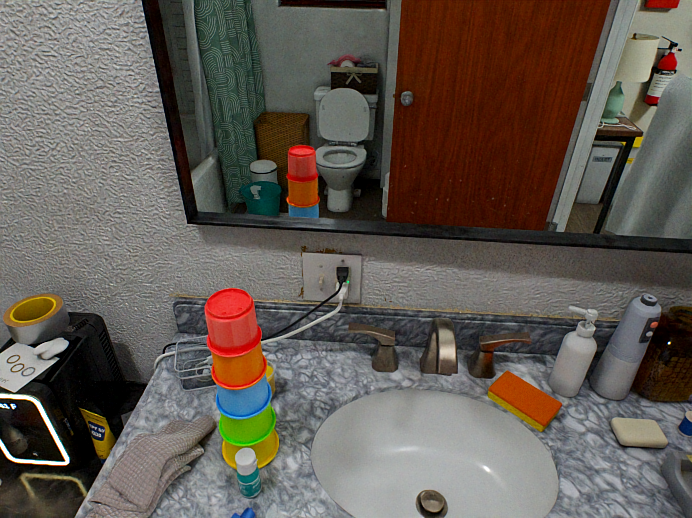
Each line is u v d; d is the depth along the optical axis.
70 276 1.061
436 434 1.034
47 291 1.091
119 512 0.732
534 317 1.018
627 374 0.909
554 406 0.900
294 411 0.918
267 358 1.037
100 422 0.948
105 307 1.105
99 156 0.892
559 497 0.778
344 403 0.950
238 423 0.750
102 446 0.970
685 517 0.752
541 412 0.888
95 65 0.799
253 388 0.718
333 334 1.069
